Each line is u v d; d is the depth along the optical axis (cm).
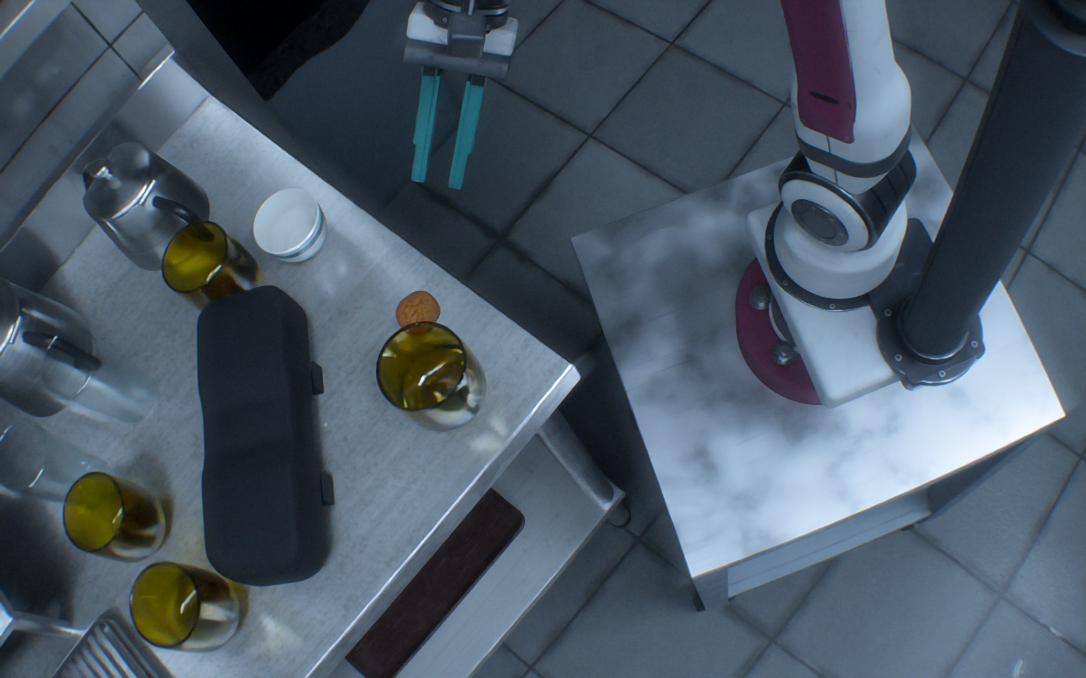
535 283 177.6
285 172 93.0
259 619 73.9
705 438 85.3
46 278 94.8
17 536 82.8
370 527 75.3
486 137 194.3
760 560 126.5
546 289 176.5
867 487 79.7
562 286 176.0
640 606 148.4
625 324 91.9
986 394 80.2
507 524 134.3
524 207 185.1
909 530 142.6
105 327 90.6
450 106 189.4
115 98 93.4
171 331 88.3
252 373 75.1
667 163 181.9
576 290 175.0
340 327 83.9
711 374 87.7
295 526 68.8
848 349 67.1
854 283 65.3
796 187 59.5
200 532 78.5
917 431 80.6
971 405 80.2
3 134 83.3
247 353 75.8
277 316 76.8
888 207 58.1
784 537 79.7
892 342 65.7
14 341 78.0
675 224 95.1
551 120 192.4
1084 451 139.2
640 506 155.5
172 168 88.6
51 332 83.6
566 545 132.0
